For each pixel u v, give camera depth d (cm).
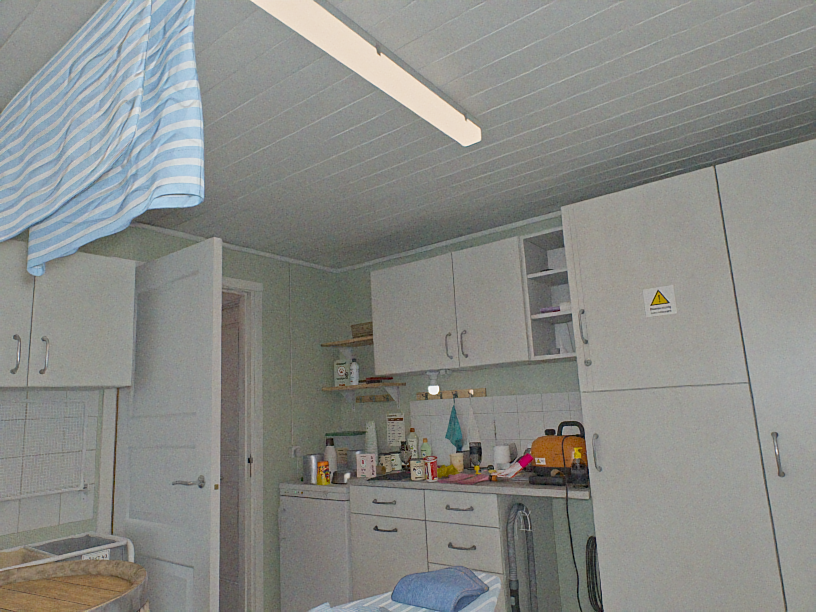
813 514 171.6
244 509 312.6
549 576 268.2
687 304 200.2
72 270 219.7
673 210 206.7
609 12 145.3
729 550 184.0
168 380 235.2
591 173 250.6
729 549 184.0
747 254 190.3
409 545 262.8
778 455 175.0
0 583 148.6
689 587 189.9
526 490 227.9
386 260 369.9
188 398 224.3
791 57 169.7
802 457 174.8
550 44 157.3
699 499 191.0
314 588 296.0
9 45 145.9
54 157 68.5
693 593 189.0
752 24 153.3
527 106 190.1
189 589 209.9
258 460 318.2
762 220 188.7
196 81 58.5
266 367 334.5
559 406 285.5
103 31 61.9
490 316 277.8
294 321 358.6
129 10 57.7
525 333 265.0
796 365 178.4
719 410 190.3
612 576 205.6
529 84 176.8
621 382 211.3
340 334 389.9
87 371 218.7
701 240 199.7
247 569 306.9
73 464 238.0
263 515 316.9
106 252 266.2
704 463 191.3
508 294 273.0
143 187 61.1
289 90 173.1
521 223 310.4
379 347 320.6
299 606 301.4
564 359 268.8
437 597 104.3
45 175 69.4
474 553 241.4
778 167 187.6
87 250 259.2
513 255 273.7
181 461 222.3
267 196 257.4
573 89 181.1
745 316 188.7
